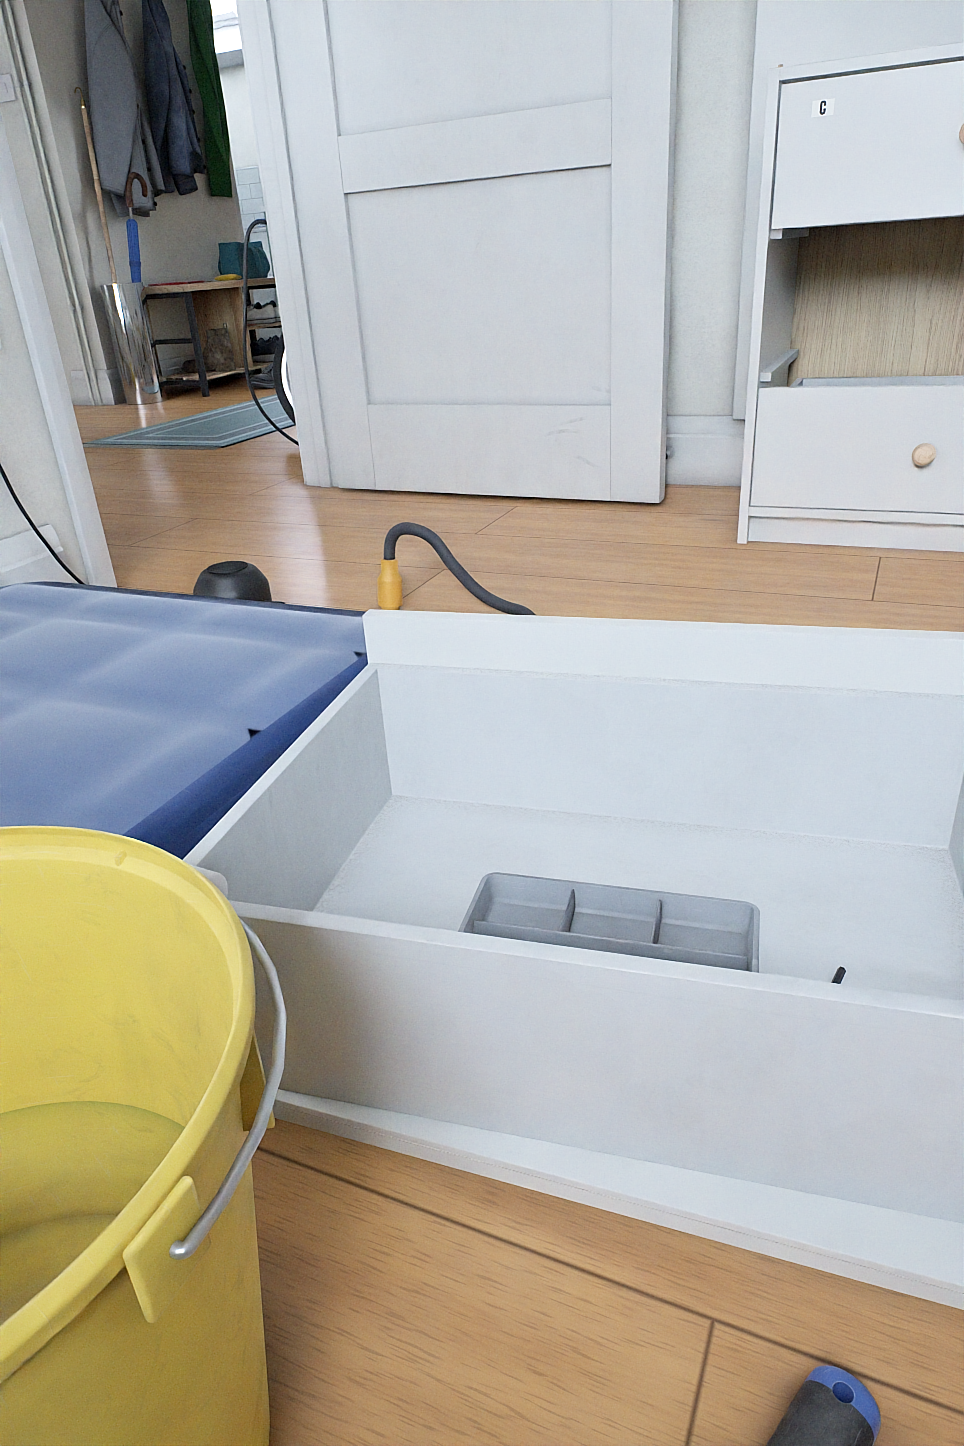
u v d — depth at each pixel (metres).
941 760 0.736
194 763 0.826
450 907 0.739
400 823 0.854
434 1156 0.556
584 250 1.781
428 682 0.834
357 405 2.126
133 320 3.934
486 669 0.822
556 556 1.654
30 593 1.302
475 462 2.058
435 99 1.782
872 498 1.533
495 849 0.807
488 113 1.751
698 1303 0.475
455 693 0.831
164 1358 0.288
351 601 1.504
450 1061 0.536
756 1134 0.496
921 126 1.300
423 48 1.752
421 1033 0.532
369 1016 0.538
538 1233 0.514
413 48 1.760
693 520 1.810
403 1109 0.567
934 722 0.723
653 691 0.777
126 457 2.877
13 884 0.431
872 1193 0.492
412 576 1.602
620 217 1.716
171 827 0.756
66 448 1.491
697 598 1.413
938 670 0.717
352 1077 0.567
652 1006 0.476
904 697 0.722
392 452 2.139
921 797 0.754
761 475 1.589
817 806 0.783
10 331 1.387
